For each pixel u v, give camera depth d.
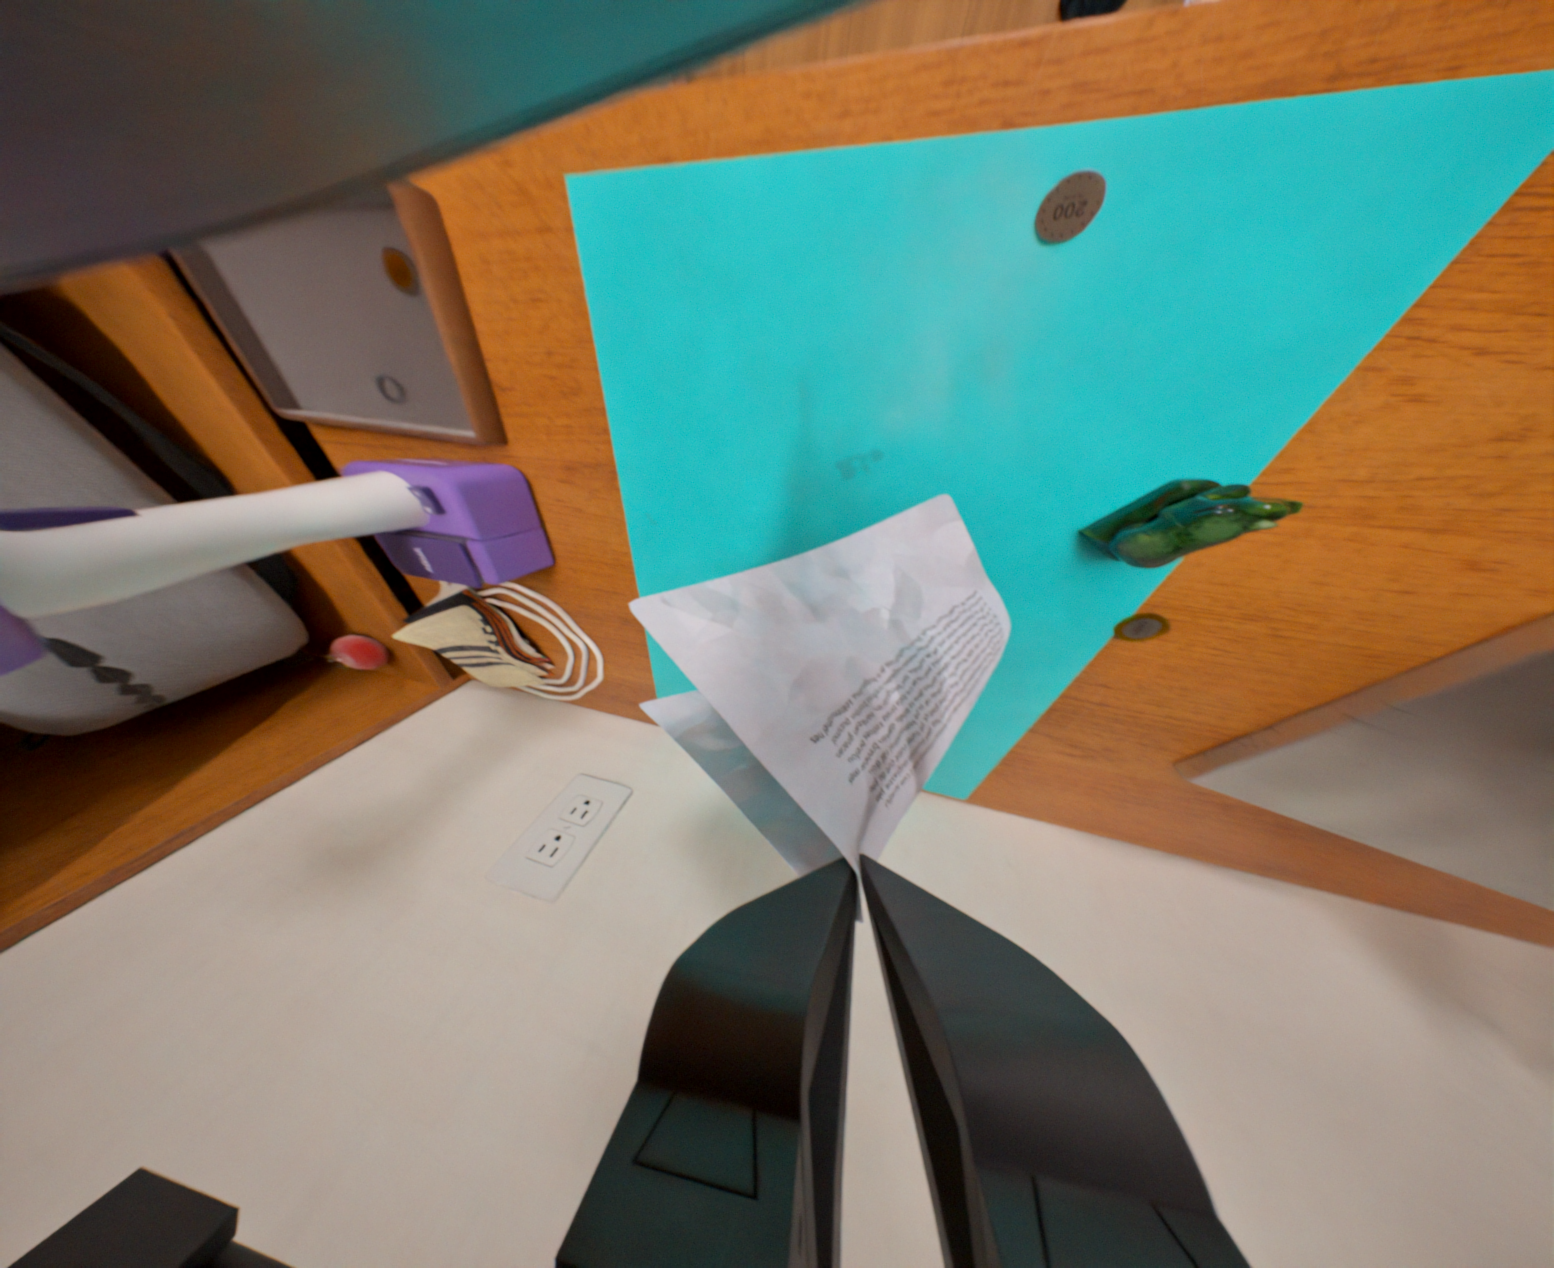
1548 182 0.114
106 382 0.299
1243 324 0.146
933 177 0.145
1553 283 0.124
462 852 0.316
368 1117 0.194
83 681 0.277
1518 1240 0.180
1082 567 0.216
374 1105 0.198
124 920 0.263
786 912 0.066
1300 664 0.216
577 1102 0.202
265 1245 0.163
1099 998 0.252
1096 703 0.269
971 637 0.201
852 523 0.237
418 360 0.244
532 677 0.453
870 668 0.152
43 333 0.285
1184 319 0.150
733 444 0.228
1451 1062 0.234
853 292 0.172
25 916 0.248
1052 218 0.142
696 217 0.171
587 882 0.300
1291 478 0.170
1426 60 0.109
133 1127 0.188
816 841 0.129
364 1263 0.161
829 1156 0.050
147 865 0.291
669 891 0.297
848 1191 0.182
